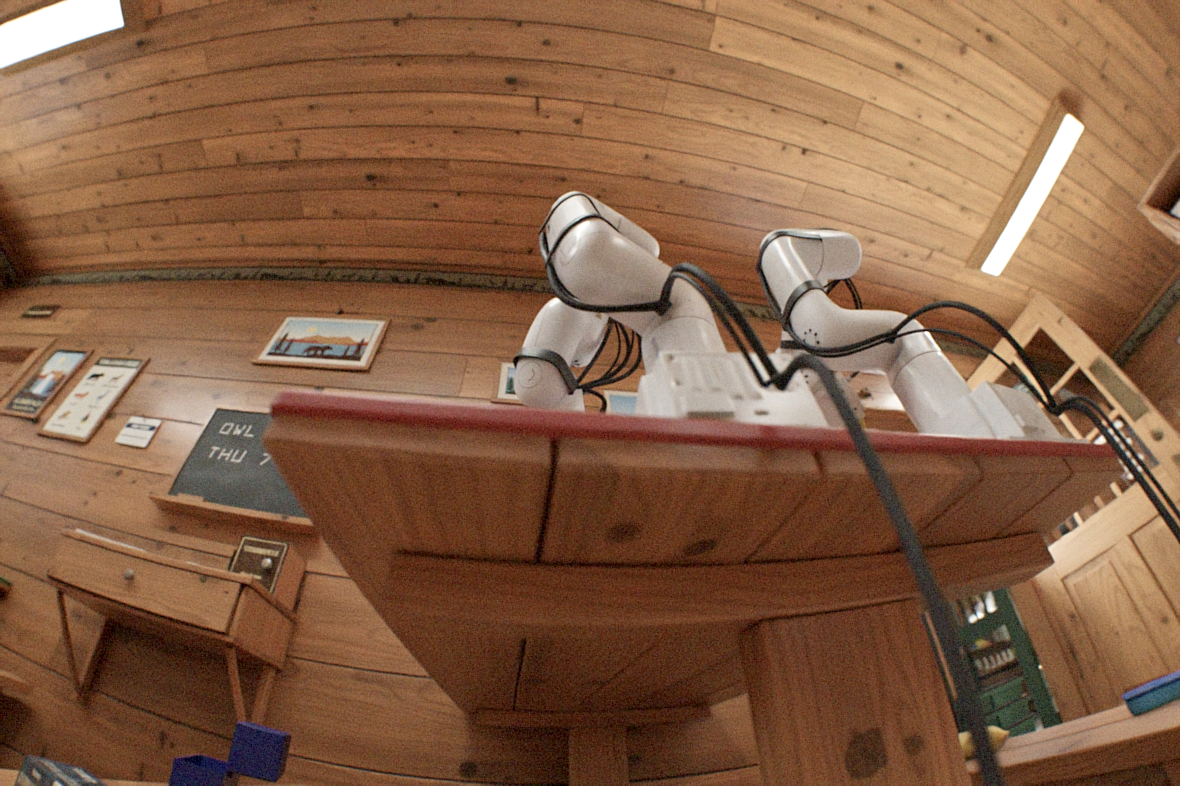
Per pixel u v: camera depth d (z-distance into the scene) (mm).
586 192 2336
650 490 206
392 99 1918
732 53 1763
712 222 2452
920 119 1868
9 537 1003
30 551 1003
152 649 948
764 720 218
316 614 1161
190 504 1241
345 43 1682
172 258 2438
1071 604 1189
